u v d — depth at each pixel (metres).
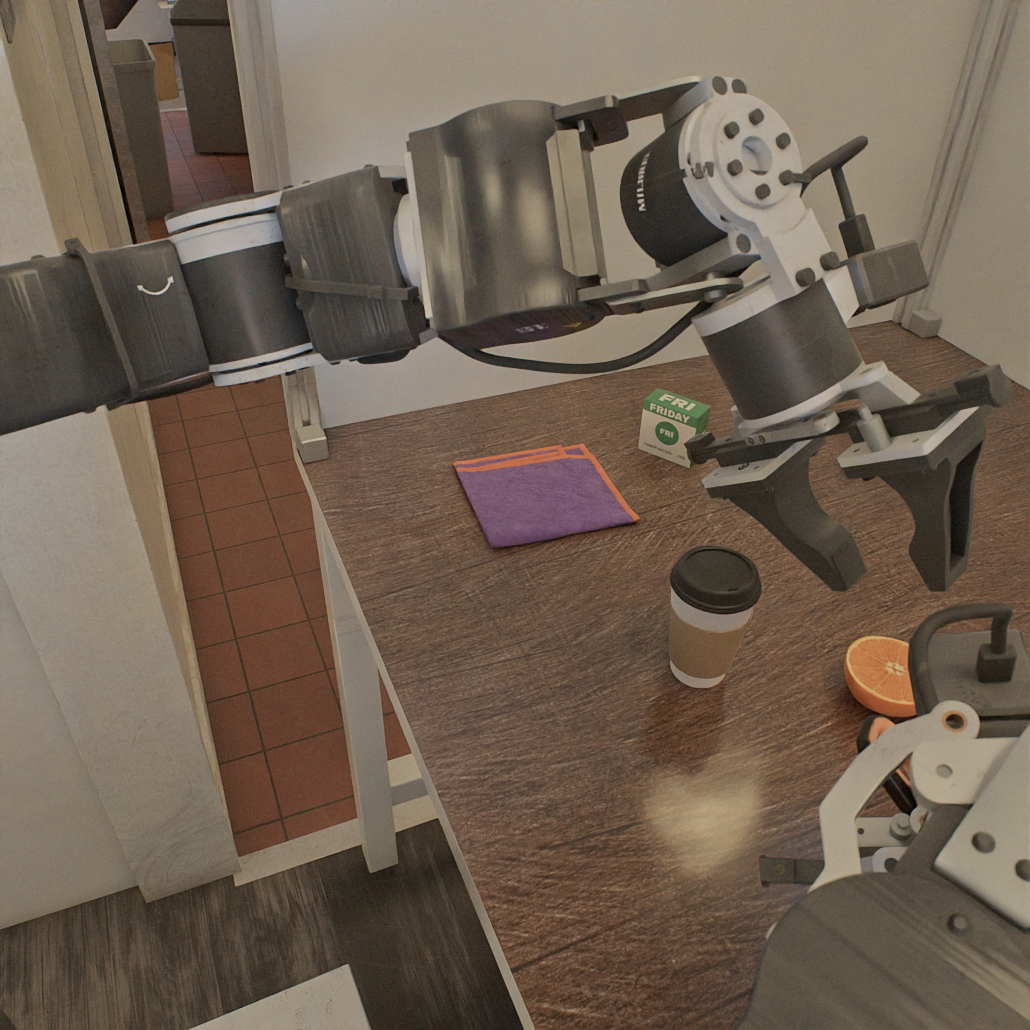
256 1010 0.823
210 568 2.024
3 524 0.945
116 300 0.393
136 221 2.784
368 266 0.384
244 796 1.553
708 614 0.641
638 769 0.643
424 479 0.921
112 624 1.072
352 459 0.947
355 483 0.913
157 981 1.297
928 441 0.333
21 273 0.350
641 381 1.091
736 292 0.398
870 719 0.468
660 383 1.088
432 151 0.382
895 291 0.397
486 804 0.617
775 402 0.374
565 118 0.375
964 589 0.802
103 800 1.231
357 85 0.803
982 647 0.330
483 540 0.845
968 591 0.800
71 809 1.266
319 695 1.737
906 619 0.770
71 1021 1.248
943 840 0.226
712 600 0.635
